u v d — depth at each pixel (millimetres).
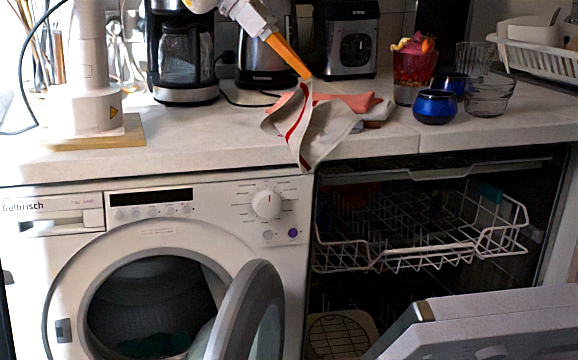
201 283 1635
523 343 855
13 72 1542
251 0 1063
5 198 1035
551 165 1269
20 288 1106
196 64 1223
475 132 1078
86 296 1146
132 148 1045
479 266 1539
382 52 1650
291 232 1122
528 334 820
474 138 1083
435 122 1096
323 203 1481
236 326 836
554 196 1268
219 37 1575
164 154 1018
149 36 1381
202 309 1546
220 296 1423
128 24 1522
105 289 1636
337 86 1439
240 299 862
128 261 1125
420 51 1172
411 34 1640
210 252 1147
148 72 1438
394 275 1907
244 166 1046
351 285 1841
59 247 1082
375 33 1455
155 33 1377
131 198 1054
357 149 1061
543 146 1287
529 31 1461
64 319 1161
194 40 1213
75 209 1051
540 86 1362
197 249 1141
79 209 1051
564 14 1636
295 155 1023
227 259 1158
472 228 1478
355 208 1657
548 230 1297
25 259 1083
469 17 1643
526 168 1266
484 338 809
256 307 884
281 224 1116
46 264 1093
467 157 1336
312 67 1537
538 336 835
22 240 1067
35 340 1157
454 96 1085
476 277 1555
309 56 1423
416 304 833
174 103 1291
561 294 850
